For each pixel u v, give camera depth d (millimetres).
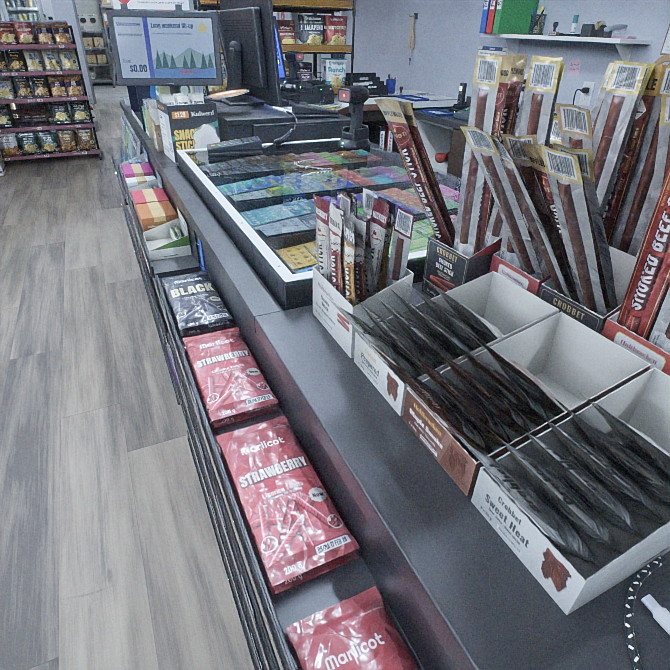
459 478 495
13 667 1158
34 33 5218
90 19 11755
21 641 1209
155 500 1589
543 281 680
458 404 471
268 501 602
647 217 635
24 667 1159
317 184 1384
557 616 388
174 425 1890
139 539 1466
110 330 2463
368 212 720
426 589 407
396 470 516
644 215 638
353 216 613
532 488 421
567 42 2533
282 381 748
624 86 589
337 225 641
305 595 537
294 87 2663
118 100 9936
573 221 500
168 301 1101
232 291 905
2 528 1483
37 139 5516
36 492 1603
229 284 917
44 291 2804
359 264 635
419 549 438
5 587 1326
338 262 670
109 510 1551
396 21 3835
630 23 2219
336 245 658
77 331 2448
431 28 3479
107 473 1680
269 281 866
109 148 6057
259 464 653
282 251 1011
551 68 573
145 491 1619
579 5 2425
